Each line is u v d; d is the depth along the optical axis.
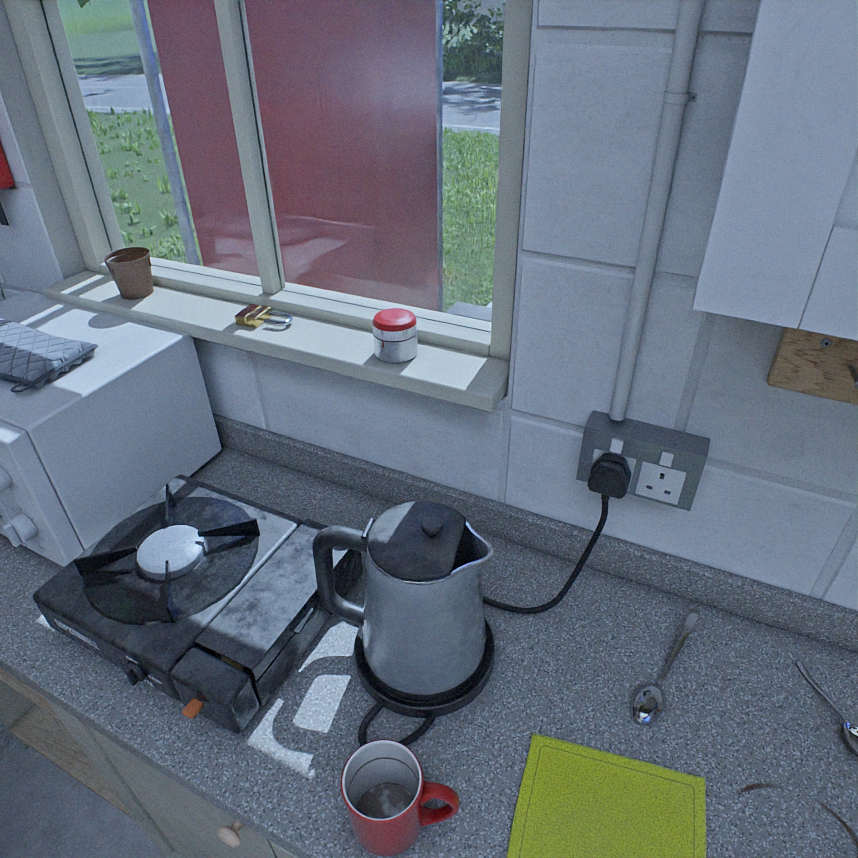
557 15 0.572
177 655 0.706
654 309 0.685
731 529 0.794
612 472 0.748
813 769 0.664
